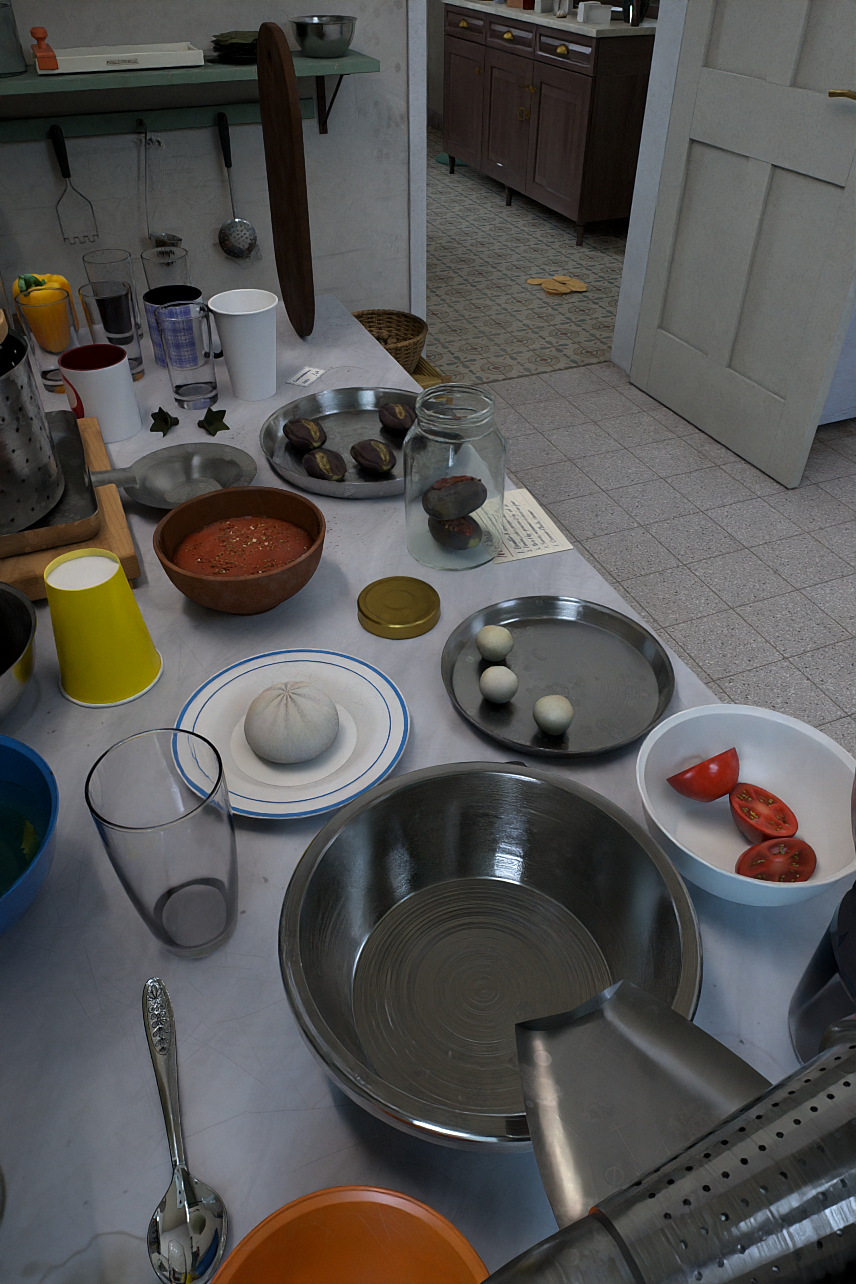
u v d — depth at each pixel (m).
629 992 0.432
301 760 0.692
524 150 4.725
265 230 2.483
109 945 0.589
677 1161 0.287
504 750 0.722
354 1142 0.497
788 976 0.572
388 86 2.383
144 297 1.246
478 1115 0.426
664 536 2.509
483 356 3.474
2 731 0.738
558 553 0.936
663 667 0.777
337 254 2.599
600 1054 0.415
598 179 4.340
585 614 0.840
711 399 2.900
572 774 0.703
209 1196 0.472
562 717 0.710
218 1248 0.450
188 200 2.364
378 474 1.056
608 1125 0.384
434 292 4.021
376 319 2.612
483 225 4.819
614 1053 0.415
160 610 0.862
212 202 2.389
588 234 4.695
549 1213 0.470
